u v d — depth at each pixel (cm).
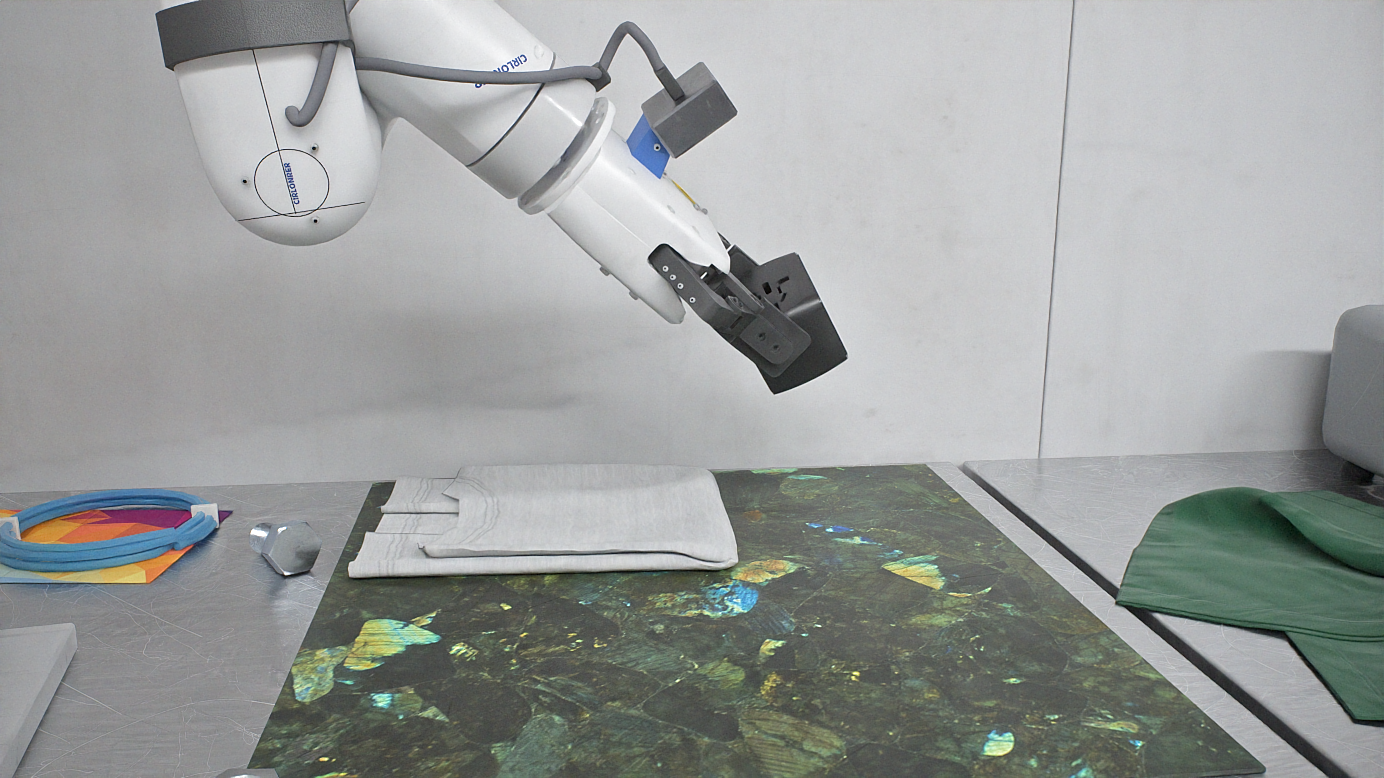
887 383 90.3
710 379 88.2
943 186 87.4
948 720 51.8
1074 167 88.4
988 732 50.8
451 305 84.3
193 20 48.2
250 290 82.1
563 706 52.7
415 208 82.4
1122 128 88.3
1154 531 75.9
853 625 61.4
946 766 48.1
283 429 84.6
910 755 48.9
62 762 48.3
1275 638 60.9
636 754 48.8
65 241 79.7
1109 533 76.2
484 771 47.4
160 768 47.9
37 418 82.1
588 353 86.5
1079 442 93.7
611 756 48.6
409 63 54.1
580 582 66.8
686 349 87.4
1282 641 60.5
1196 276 91.8
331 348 83.8
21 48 76.7
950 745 49.7
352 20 53.9
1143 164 89.1
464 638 59.5
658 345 87.1
